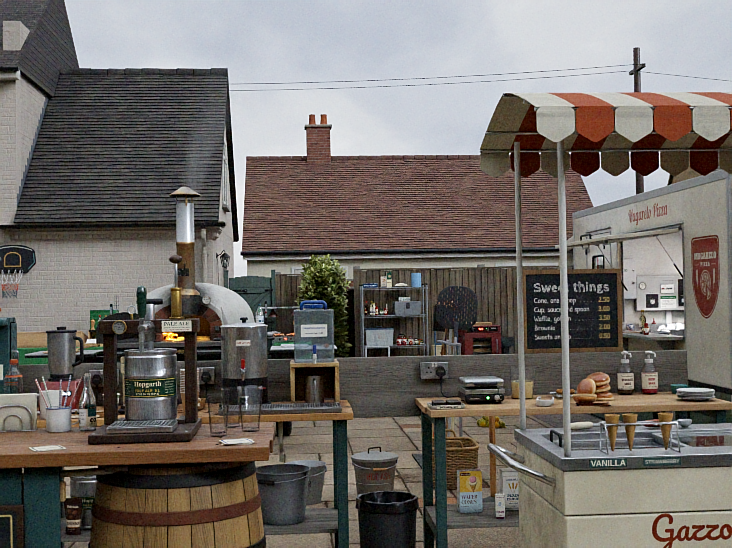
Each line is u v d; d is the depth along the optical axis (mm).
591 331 5470
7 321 5015
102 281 16738
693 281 8392
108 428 3191
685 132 3060
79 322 16695
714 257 7967
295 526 4887
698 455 3166
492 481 6736
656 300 11881
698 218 8269
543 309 5454
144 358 3384
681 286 11907
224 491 3159
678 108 3060
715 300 7959
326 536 5930
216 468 3157
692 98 3205
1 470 3062
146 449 3062
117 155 17777
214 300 9672
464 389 5031
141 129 18342
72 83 19336
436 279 15770
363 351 15160
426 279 15752
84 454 3033
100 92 19149
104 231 16646
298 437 10052
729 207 7678
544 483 3383
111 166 17546
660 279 11893
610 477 3152
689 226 8460
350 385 5361
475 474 5131
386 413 5371
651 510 3159
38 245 16679
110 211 16681
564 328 3163
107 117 18572
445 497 4818
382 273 15706
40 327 16649
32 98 17775
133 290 16772
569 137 3877
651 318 11962
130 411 3399
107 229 16639
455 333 8100
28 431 3524
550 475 3302
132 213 16682
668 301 11893
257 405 4903
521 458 3677
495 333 15162
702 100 3162
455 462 7248
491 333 15157
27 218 16488
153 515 3073
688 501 3168
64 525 4996
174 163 17662
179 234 9551
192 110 18851
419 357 5391
